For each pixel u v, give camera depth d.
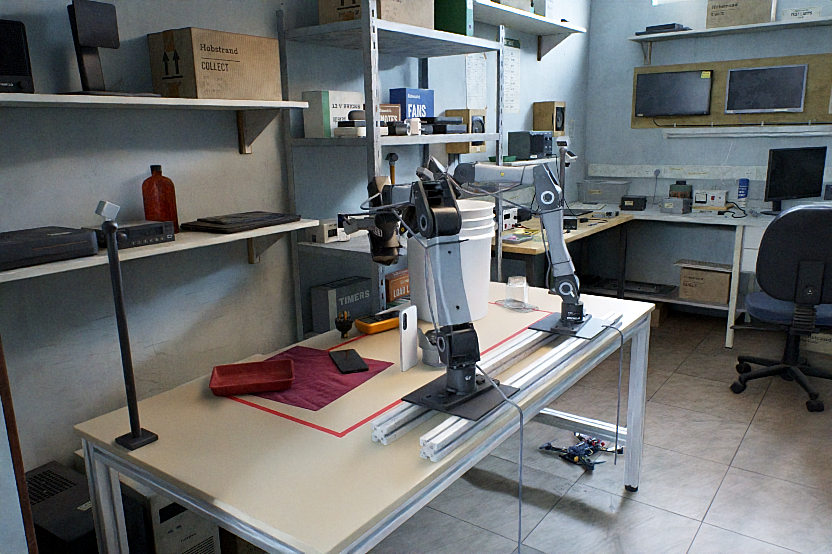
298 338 2.587
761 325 4.292
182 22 2.055
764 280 2.962
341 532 1.000
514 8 3.253
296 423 1.378
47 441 1.866
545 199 1.794
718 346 3.906
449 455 1.229
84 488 1.705
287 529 1.010
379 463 1.205
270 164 2.414
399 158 3.040
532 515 2.242
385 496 1.096
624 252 4.039
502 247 3.037
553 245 1.817
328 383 1.591
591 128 4.794
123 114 1.934
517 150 3.630
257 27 2.293
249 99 2.016
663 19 4.358
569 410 3.066
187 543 1.760
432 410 1.392
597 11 4.604
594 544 2.079
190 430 1.356
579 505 2.295
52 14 1.742
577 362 1.701
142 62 1.963
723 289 4.075
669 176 4.502
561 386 1.667
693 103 4.208
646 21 4.424
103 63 1.868
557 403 3.147
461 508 2.292
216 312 2.294
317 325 2.609
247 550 2.011
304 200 2.576
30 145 1.736
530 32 3.881
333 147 2.674
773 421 2.909
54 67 1.762
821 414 2.968
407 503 1.133
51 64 1.755
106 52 1.872
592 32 4.654
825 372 3.166
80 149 1.844
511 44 3.764
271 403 1.483
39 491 1.697
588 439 2.696
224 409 1.456
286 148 2.416
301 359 1.763
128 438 1.300
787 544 2.059
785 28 3.938
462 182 1.863
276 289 2.511
